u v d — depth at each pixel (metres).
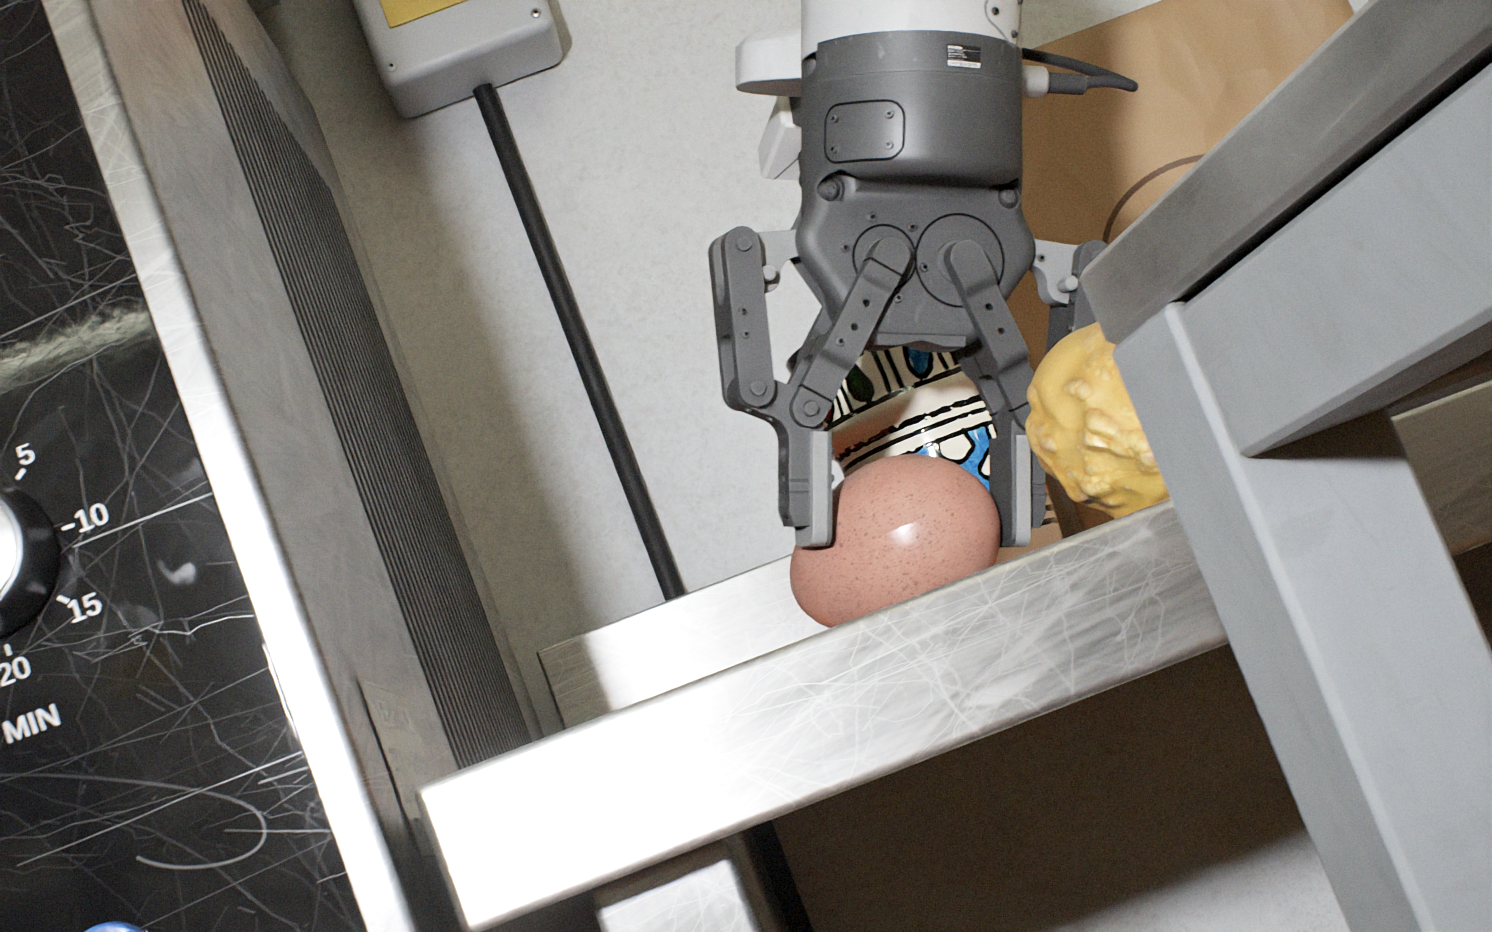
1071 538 0.616
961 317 0.802
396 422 1.082
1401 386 0.391
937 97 0.776
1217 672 1.321
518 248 1.362
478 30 1.307
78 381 0.626
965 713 0.609
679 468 1.342
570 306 1.337
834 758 0.608
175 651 0.615
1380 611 0.419
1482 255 0.326
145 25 0.737
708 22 1.381
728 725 0.609
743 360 0.781
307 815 0.609
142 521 0.621
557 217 1.364
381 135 1.373
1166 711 1.318
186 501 0.621
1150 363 0.439
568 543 1.336
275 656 0.616
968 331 0.803
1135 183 1.158
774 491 1.339
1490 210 0.321
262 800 0.609
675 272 1.359
